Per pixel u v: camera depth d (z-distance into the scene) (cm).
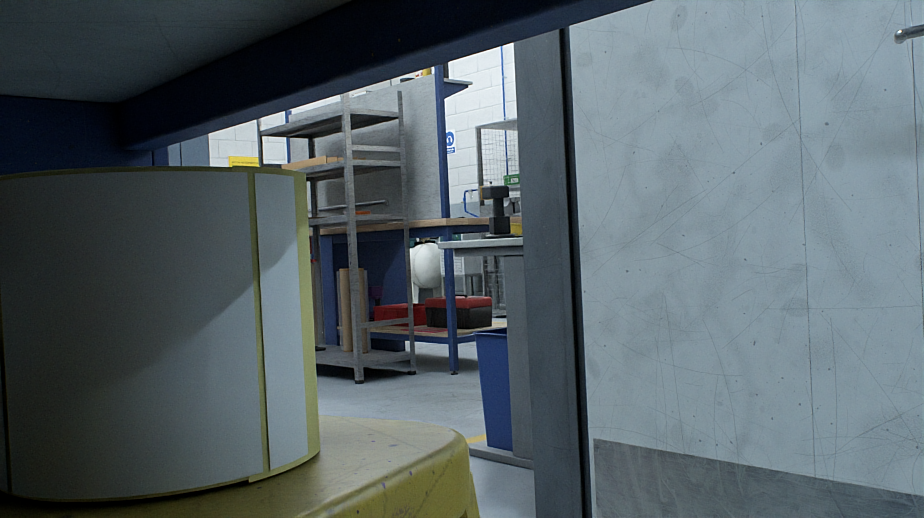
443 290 901.2
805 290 157.4
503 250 273.6
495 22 37.6
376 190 517.1
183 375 26.1
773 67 160.0
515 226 336.8
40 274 25.6
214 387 26.6
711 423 173.8
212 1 44.9
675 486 181.0
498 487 251.5
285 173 29.2
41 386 25.8
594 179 193.7
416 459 29.8
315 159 486.9
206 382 26.4
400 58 43.0
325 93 51.2
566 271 206.3
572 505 210.3
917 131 141.5
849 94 149.7
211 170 26.7
